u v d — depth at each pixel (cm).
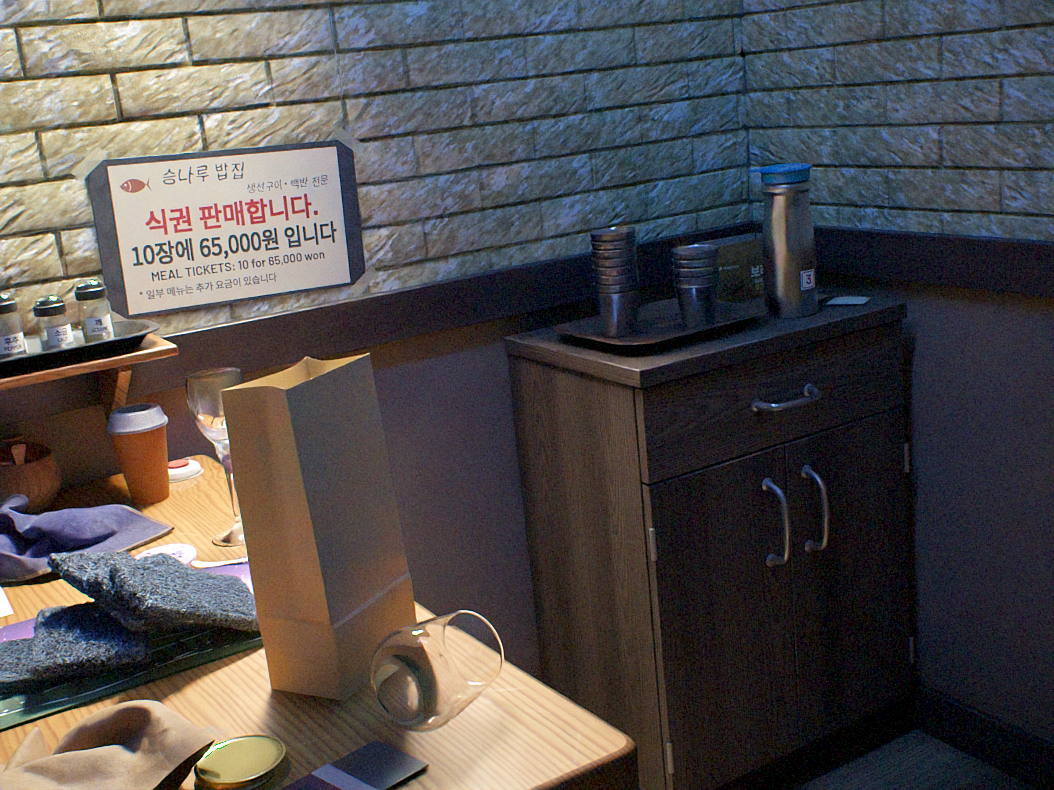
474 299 207.4
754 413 193.2
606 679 207.2
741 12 230.3
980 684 214.9
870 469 209.1
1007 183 188.6
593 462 195.9
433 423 209.5
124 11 173.1
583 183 217.3
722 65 229.0
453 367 209.7
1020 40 181.6
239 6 181.3
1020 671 206.9
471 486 215.5
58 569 121.0
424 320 203.1
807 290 201.5
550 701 103.0
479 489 216.5
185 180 180.9
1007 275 189.7
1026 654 205.0
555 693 104.2
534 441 210.4
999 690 211.6
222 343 186.0
